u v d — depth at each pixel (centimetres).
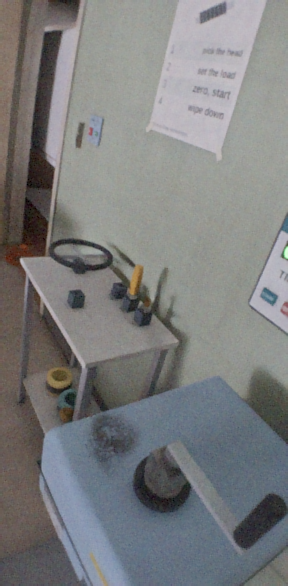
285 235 54.7
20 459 139.0
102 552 42.5
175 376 117.2
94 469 52.1
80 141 159.6
